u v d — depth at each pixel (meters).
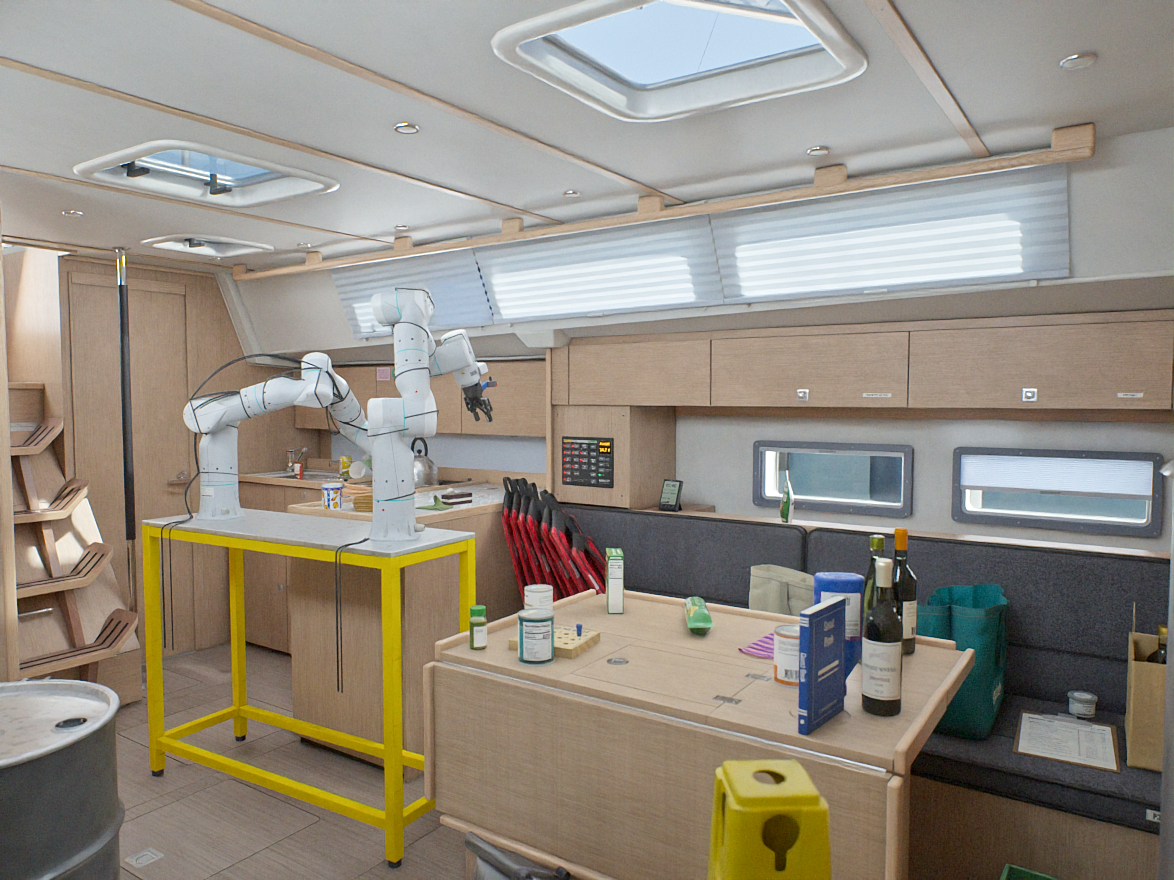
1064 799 1.949
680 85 1.825
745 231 2.672
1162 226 2.078
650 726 1.659
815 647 1.527
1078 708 2.272
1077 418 2.764
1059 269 2.224
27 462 3.642
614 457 3.346
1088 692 2.379
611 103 1.790
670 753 1.636
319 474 4.708
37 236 3.339
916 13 1.388
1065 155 1.973
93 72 1.639
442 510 3.146
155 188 2.533
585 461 3.418
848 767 1.441
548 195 2.657
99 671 3.472
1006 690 2.497
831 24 1.404
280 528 2.706
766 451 3.408
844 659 1.633
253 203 2.715
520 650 1.917
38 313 3.865
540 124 1.958
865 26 1.437
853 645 1.688
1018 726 2.206
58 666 3.231
